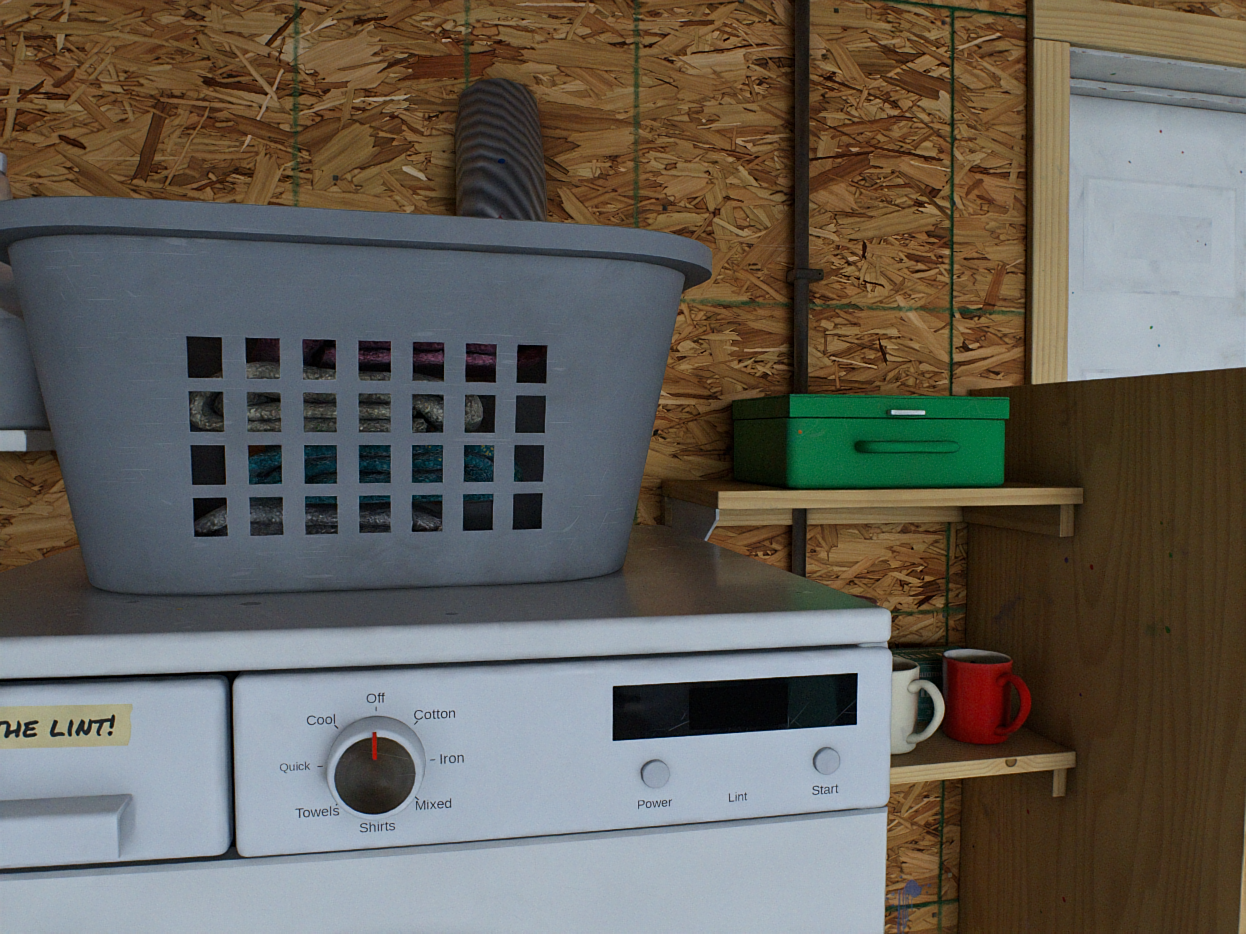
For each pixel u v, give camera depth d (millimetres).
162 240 557
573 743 531
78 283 555
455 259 605
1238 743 841
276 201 1086
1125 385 984
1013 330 1284
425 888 521
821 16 1213
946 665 1106
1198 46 1311
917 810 1280
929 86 1247
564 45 1147
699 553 837
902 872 1279
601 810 536
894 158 1240
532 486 648
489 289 614
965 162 1261
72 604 570
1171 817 919
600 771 535
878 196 1237
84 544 617
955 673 1092
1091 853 1032
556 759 530
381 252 592
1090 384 1037
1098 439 1025
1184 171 1464
